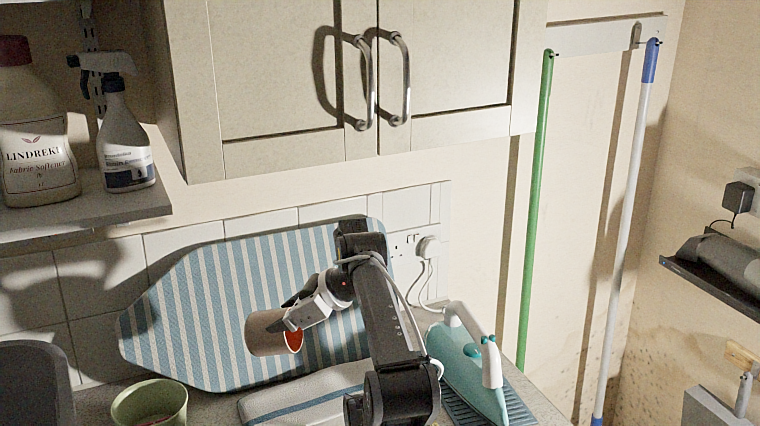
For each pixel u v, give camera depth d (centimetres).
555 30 151.3
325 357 143.3
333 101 106.0
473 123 116.6
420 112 112.7
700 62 163.5
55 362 108.2
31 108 103.9
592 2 154.5
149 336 132.5
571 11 153.3
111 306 136.1
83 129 122.5
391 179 151.4
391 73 107.1
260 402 132.2
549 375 196.6
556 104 161.3
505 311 180.3
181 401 128.9
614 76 164.9
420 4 105.6
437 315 162.4
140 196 113.1
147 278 136.9
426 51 109.0
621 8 158.2
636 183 169.5
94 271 132.1
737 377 169.4
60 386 103.0
